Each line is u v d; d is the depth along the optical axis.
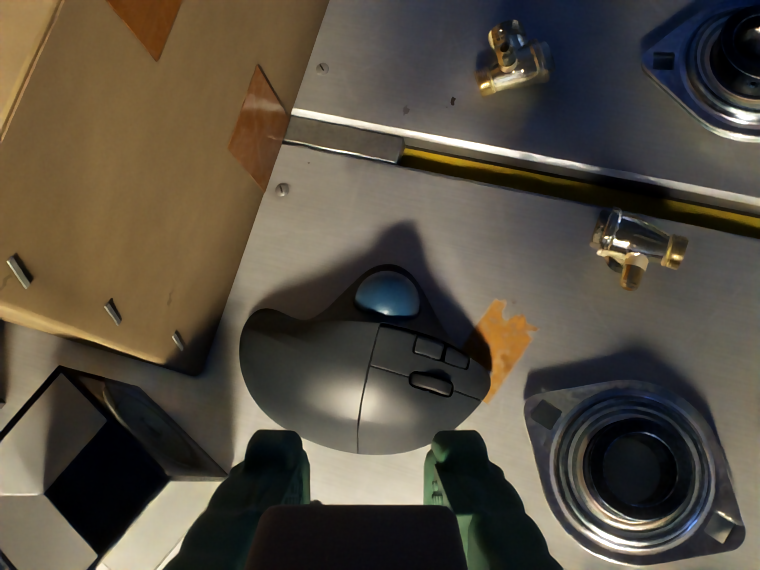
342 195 0.417
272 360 0.361
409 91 0.428
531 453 0.362
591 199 0.405
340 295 0.389
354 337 0.348
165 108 0.308
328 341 0.350
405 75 0.432
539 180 0.413
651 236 0.346
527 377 0.373
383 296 0.356
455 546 0.106
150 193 0.312
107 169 0.281
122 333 0.316
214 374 0.400
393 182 0.414
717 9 0.396
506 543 0.174
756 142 0.386
